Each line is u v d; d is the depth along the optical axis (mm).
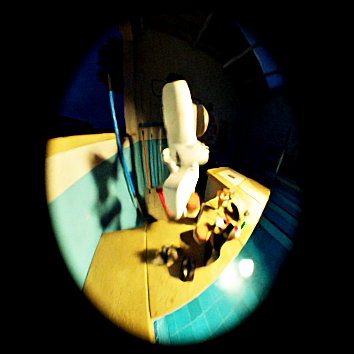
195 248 257
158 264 209
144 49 918
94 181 265
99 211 272
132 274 170
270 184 593
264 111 2026
